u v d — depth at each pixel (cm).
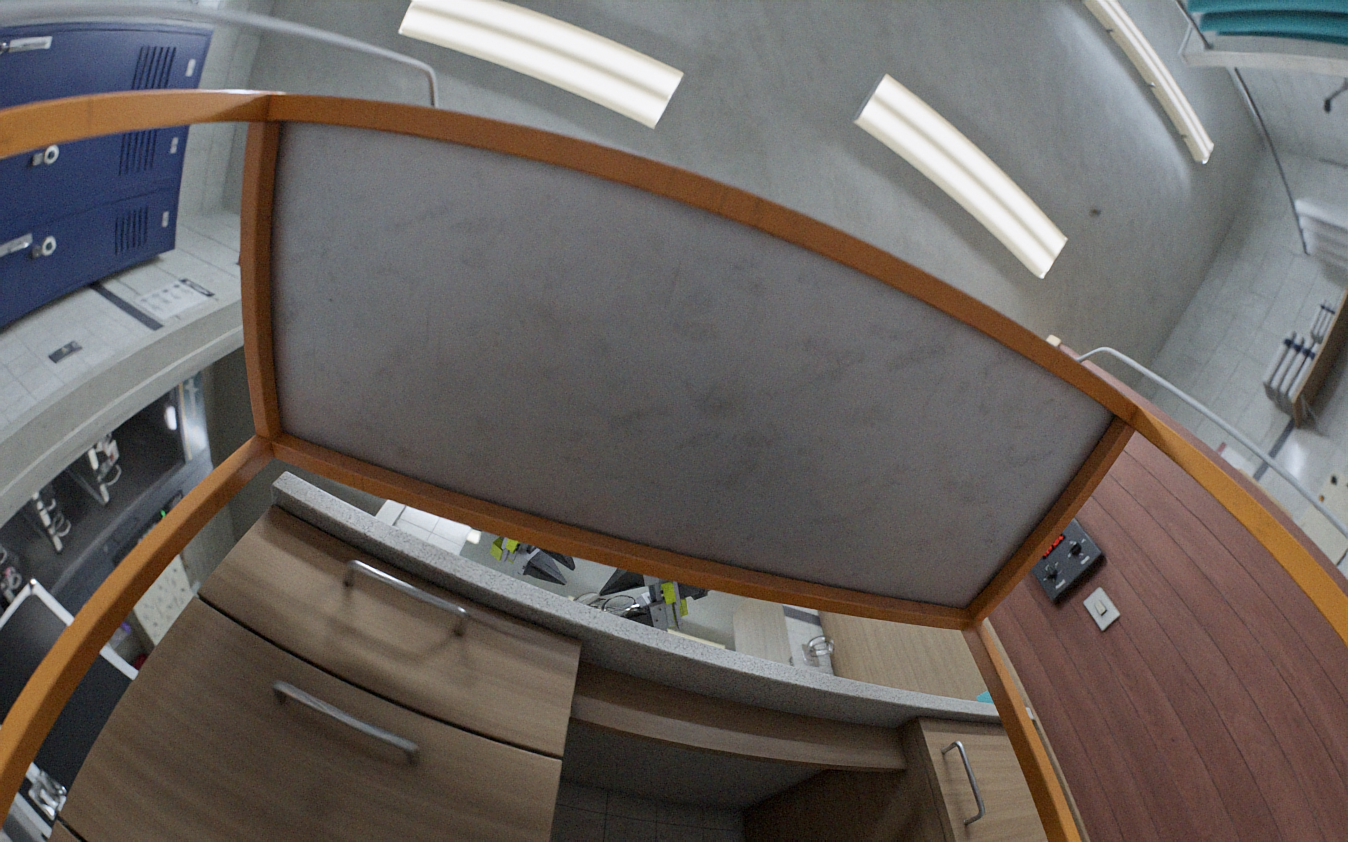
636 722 49.6
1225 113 124.4
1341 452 82.5
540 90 159.3
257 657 29.1
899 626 123.1
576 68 148.9
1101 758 78.1
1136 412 36.2
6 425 41.0
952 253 192.1
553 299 34.5
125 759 14.6
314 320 34.6
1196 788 49.3
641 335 36.1
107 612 17.3
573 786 77.8
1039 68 141.4
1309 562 14.7
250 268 29.4
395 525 105.8
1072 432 40.3
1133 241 178.2
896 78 153.8
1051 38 132.1
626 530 46.2
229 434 243.2
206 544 255.2
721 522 45.6
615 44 145.0
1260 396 136.3
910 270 30.8
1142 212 169.1
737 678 55.2
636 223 31.7
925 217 184.5
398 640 39.0
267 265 31.0
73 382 63.3
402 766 29.9
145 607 164.6
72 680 12.5
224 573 32.2
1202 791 47.4
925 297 31.8
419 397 38.7
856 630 138.7
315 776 25.0
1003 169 169.5
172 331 99.7
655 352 36.8
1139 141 149.5
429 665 38.8
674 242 32.4
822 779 73.7
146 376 93.2
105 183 69.9
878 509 45.0
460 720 36.1
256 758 22.9
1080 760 83.4
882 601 50.6
